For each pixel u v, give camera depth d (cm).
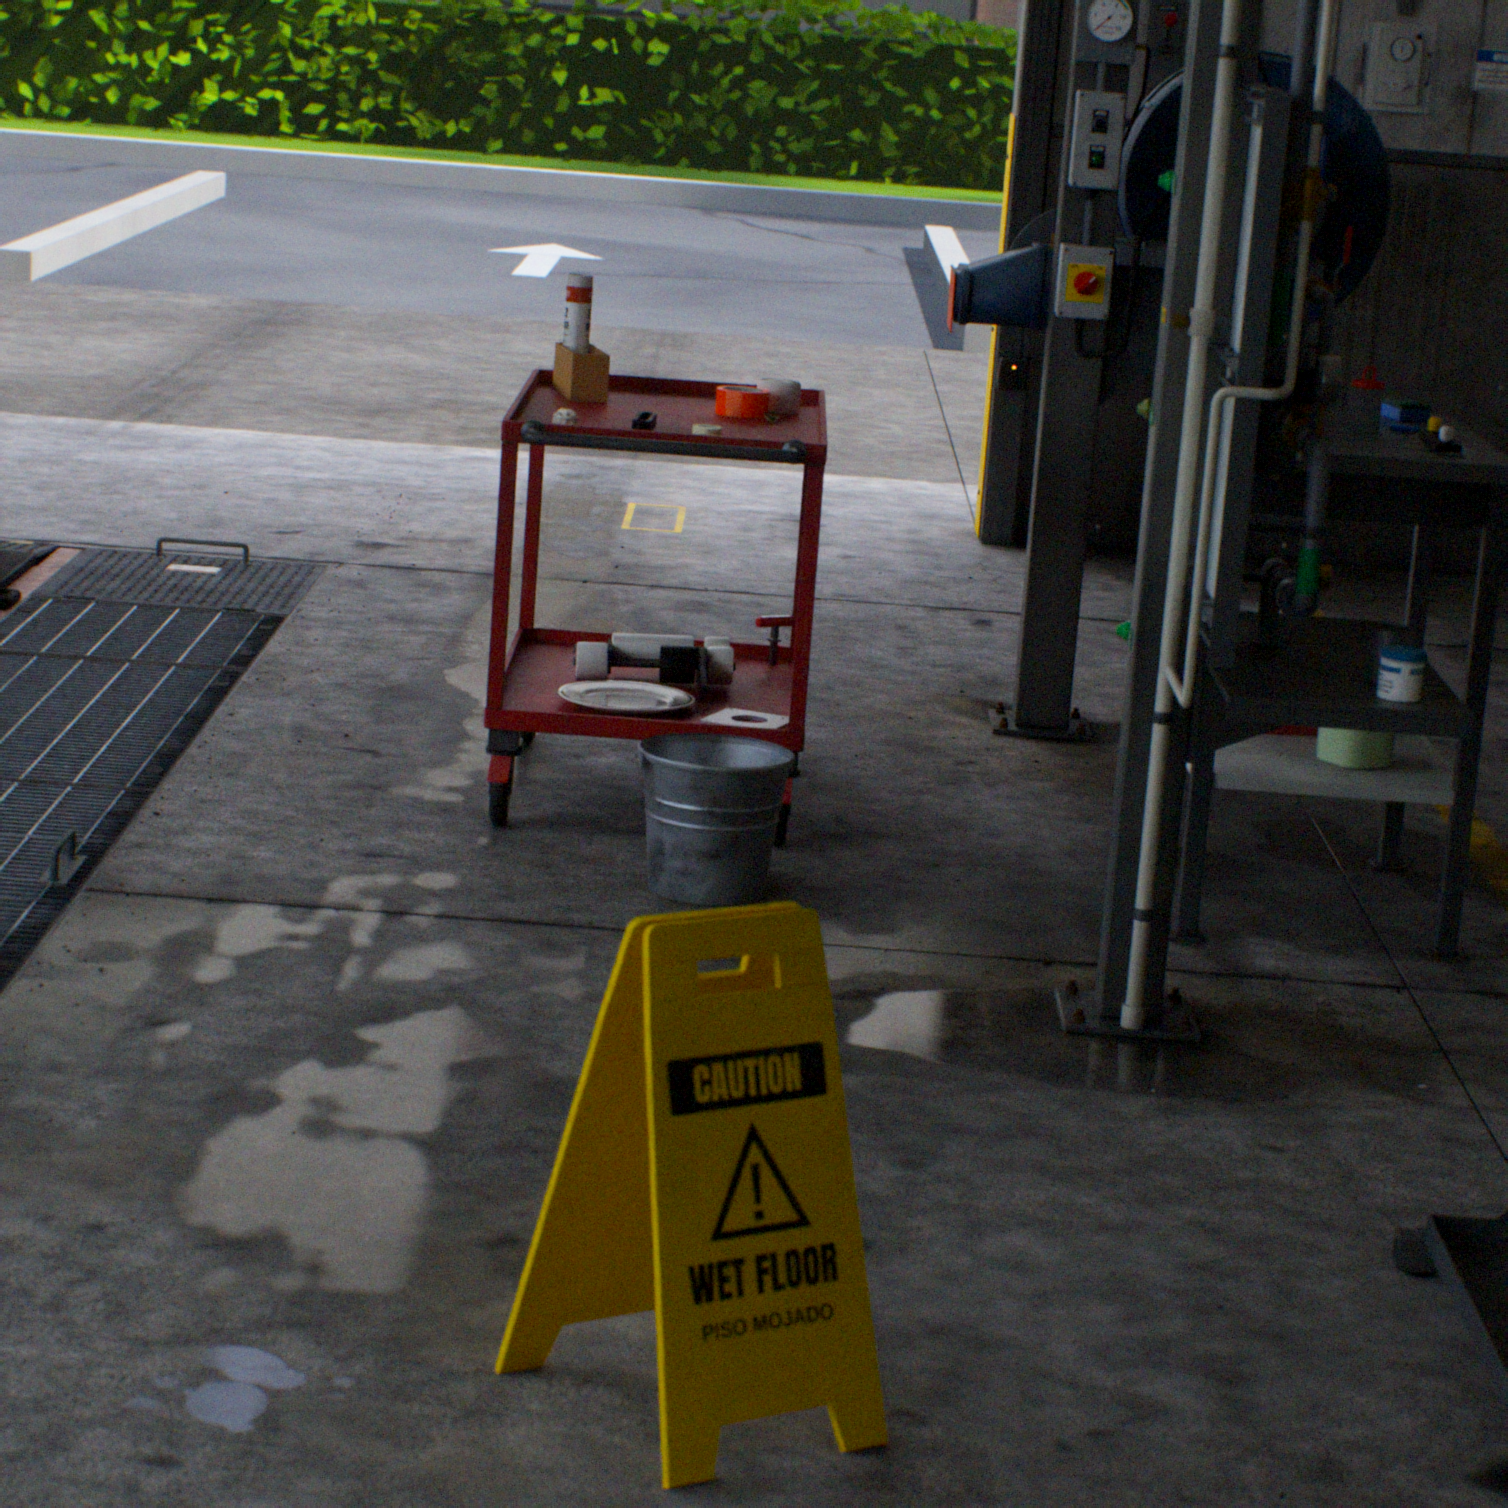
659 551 1030.4
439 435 1226.1
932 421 1359.3
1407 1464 433.7
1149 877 592.8
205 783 721.6
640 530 1063.8
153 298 1573.2
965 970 629.8
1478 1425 447.1
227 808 703.2
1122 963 601.4
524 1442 420.9
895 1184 518.2
